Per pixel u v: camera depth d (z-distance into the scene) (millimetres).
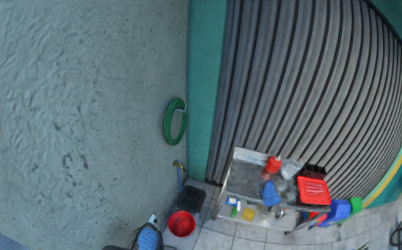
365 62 470
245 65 902
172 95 922
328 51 624
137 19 430
